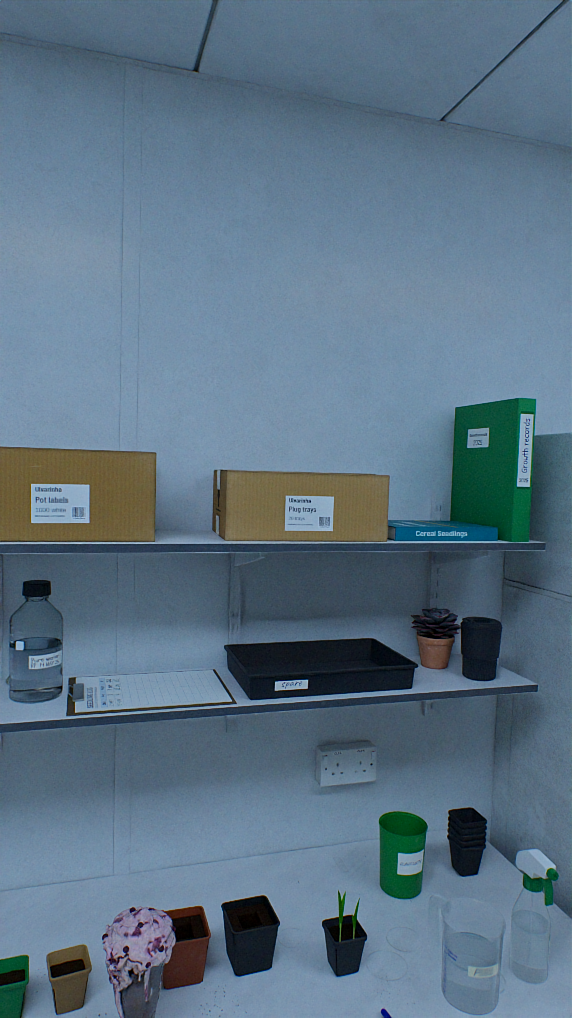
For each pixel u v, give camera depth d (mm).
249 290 1552
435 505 1707
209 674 1499
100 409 1476
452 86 1491
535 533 1671
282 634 1633
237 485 1323
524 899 1511
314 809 1689
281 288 1573
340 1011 1181
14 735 1471
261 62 1424
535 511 1672
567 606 1558
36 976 1241
